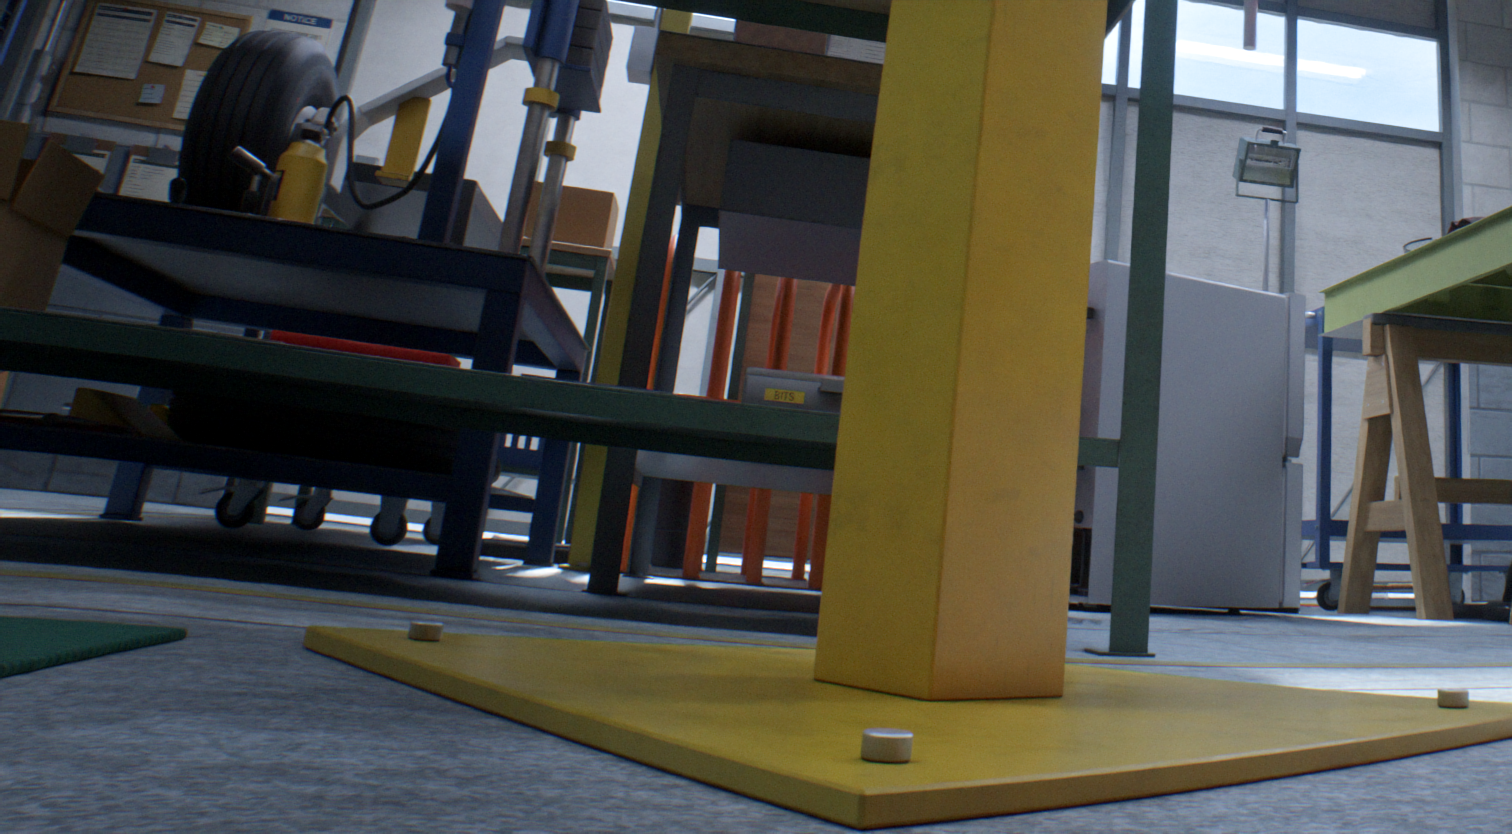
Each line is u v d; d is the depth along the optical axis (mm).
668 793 414
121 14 4525
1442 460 5587
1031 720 604
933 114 814
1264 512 2894
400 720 495
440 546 1663
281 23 4711
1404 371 3168
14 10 3408
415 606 1090
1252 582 2818
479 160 4817
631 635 1055
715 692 610
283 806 335
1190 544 2753
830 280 2578
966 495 709
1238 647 1549
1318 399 3621
